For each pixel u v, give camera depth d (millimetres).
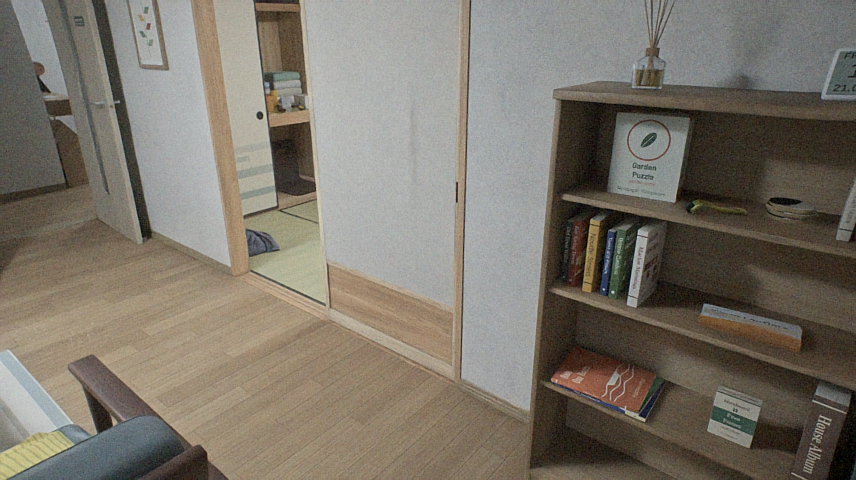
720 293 1435
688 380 1564
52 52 6394
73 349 2544
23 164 4863
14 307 2940
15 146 4790
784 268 1319
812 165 1223
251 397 2204
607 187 1395
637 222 1409
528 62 1622
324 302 2963
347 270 2553
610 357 1683
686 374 1562
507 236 1857
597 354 1679
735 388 1481
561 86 1576
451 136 1916
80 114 3876
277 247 3673
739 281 1395
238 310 2888
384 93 2068
